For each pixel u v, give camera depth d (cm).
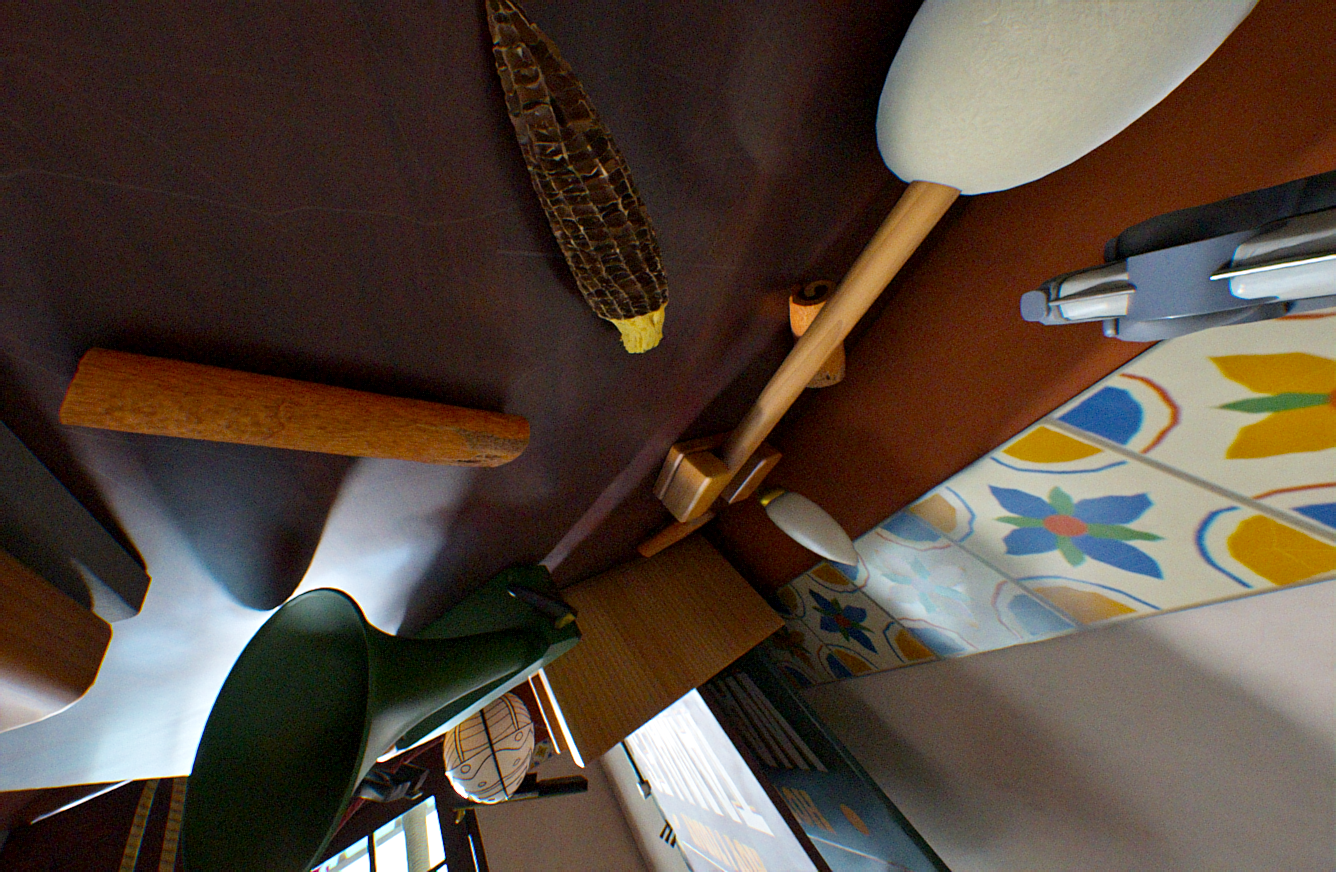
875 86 9.8
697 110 8.1
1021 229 15.7
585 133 6.5
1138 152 12.9
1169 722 16.6
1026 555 18.7
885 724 30.0
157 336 6.7
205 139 5.3
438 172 6.8
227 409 6.7
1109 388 14.8
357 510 12.4
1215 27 6.3
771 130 9.3
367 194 6.6
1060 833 21.7
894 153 9.5
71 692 7.7
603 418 15.3
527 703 216.3
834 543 21.8
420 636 22.8
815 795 30.2
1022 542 18.6
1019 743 22.0
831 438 26.1
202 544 10.5
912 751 28.6
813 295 14.2
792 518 23.1
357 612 12.0
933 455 21.1
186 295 6.4
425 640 15.6
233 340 7.3
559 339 11.1
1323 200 7.8
